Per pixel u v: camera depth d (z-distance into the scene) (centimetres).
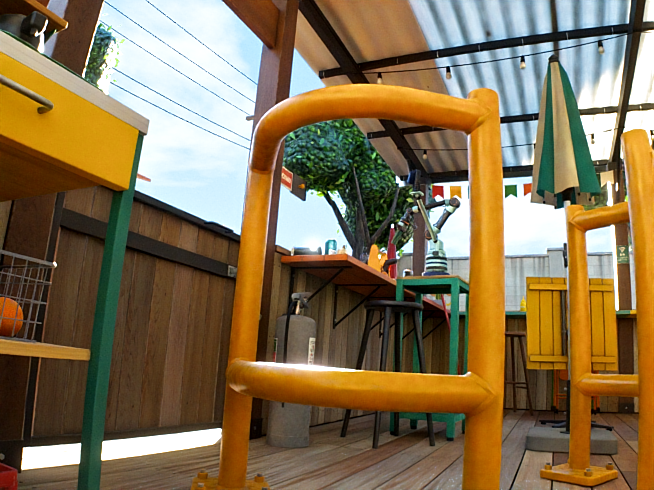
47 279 150.6
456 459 215.0
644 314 117.0
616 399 437.8
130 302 186.4
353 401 96.8
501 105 453.8
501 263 107.4
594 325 354.2
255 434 241.7
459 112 114.0
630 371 437.1
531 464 202.2
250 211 151.5
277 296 270.2
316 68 426.2
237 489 132.7
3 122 68.8
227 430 136.7
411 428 314.6
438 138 533.3
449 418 270.0
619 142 444.0
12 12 117.2
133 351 186.2
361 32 377.3
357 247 1016.9
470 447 99.3
